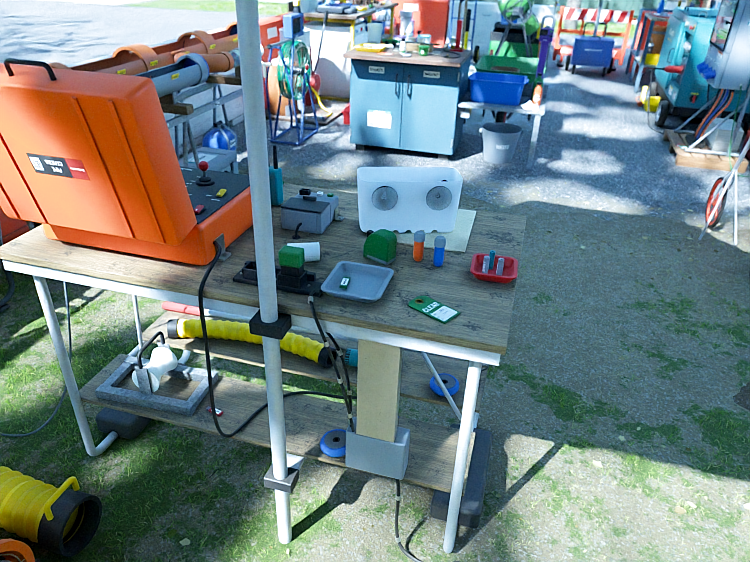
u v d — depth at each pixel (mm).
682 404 2251
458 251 1554
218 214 1459
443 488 1546
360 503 1814
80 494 1633
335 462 1616
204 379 1855
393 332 1258
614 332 2661
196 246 1411
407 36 8512
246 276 1372
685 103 5431
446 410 2186
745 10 4232
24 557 1449
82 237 1503
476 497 1755
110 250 1508
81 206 1311
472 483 1800
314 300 1328
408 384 1902
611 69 8061
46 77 1140
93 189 1260
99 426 2018
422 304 1321
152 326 2142
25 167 1274
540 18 8379
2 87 1133
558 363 2451
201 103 4905
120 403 1787
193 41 4280
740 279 3125
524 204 3945
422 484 1561
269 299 1262
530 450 2024
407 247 1571
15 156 1259
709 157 4668
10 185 1331
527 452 2016
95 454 1914
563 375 2383
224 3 14943
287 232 1630
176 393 1833
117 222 1313
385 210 1587
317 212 1589
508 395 2268
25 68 1176
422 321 1266
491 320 1277
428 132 4585
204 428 1707
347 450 1532
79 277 1462
